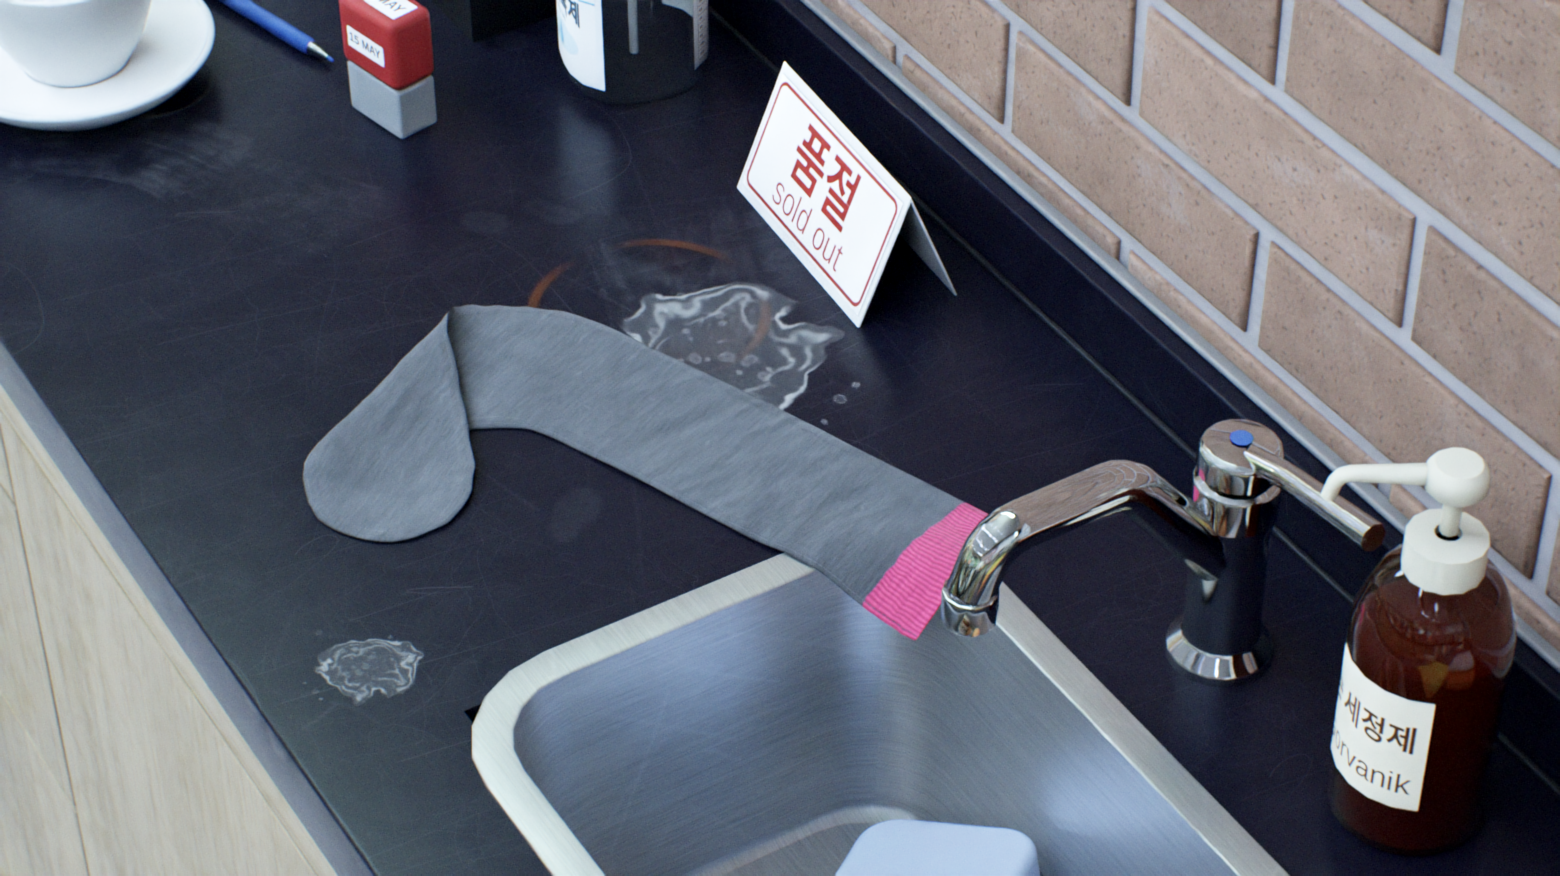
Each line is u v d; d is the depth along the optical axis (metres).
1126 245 1.614
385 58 1.753
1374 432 1.478
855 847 1.517
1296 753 1.437
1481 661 1.324
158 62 1.817
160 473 1.578
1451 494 1.290
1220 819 1.405
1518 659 1.417
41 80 1.797
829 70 1.779
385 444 1.584
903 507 1.555
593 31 1.774
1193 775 1.428
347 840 1.403
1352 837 1.400
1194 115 1.516
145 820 1.850
